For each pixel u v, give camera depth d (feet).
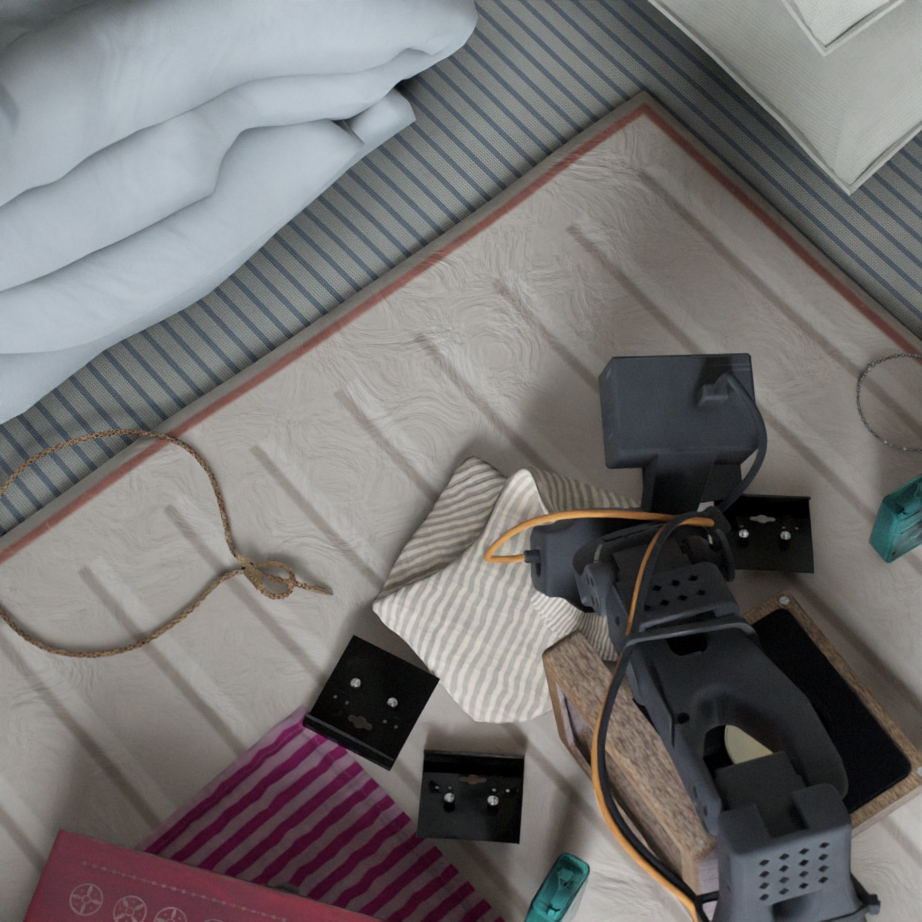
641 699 3.479
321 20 4.136
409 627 4.129
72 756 4.091
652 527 3.728
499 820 3.991
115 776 4.074
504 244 4.570
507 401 4.414
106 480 4.334
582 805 4.048
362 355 4.456
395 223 4.612
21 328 4.129
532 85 4.768
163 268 4.240
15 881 3.988
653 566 3.459
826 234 4.600
